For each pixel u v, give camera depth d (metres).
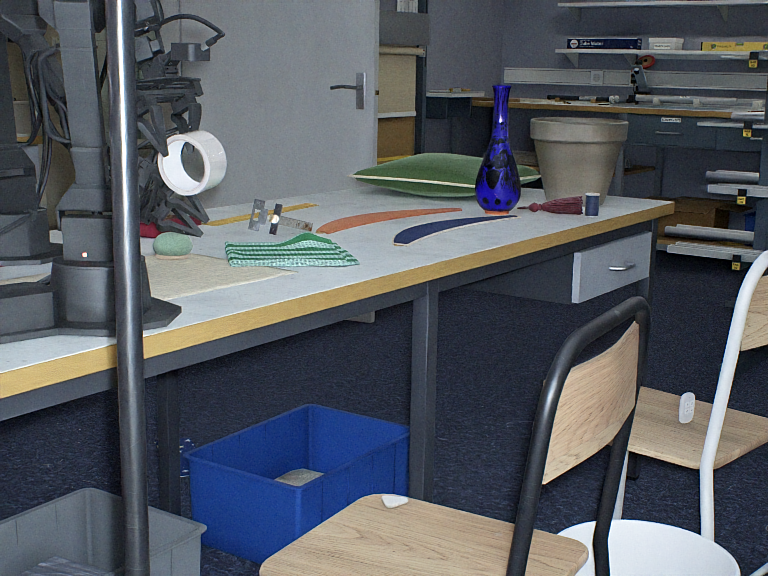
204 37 4.867
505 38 7.236
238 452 2.712
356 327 4.715
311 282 1.769
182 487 2.931
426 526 1.627
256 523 2.470
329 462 2.931
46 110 1.416
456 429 3.432
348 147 4.654
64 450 3.189
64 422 3.431
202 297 1.644
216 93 4.892
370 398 3.731
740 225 6.521
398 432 2.791
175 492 2.552
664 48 6.450
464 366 4.142
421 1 6.206
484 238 2.240
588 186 2.728
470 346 4.434
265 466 2.808
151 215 1.829
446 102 6.356
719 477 3.071
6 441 3.254
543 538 1.593
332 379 3.944
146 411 3.552
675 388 3.909
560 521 2.757
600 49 6.704
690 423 2.116
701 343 4.548
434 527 1.624
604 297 5.410
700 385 3.951
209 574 2.441
